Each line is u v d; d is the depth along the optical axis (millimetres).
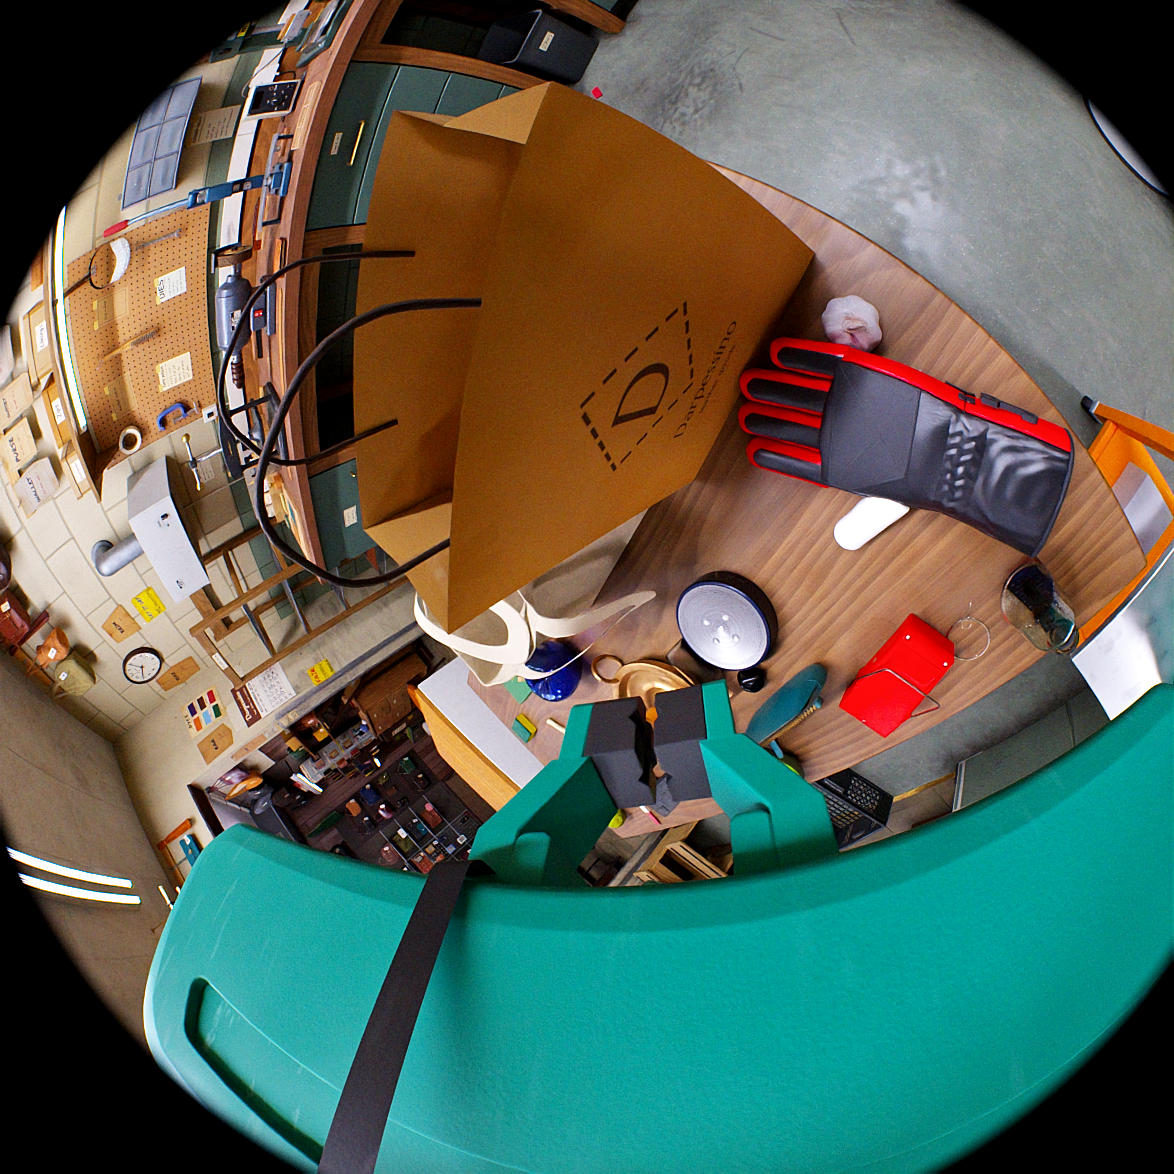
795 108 526
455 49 544
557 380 171
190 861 1077
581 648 735
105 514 777
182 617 1476
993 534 236
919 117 359
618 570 590
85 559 728
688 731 72
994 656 313
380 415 221
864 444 278
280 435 1078
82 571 724
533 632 421
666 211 132
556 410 186
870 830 1326
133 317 484
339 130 424
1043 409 202
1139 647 243
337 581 144
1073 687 735
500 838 58
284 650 1960
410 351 206
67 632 682
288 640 2242
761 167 694
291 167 445
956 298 612
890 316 256
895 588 364
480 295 214
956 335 227
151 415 800
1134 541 169
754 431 357
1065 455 160
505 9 385
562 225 108
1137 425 281
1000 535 230
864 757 470
